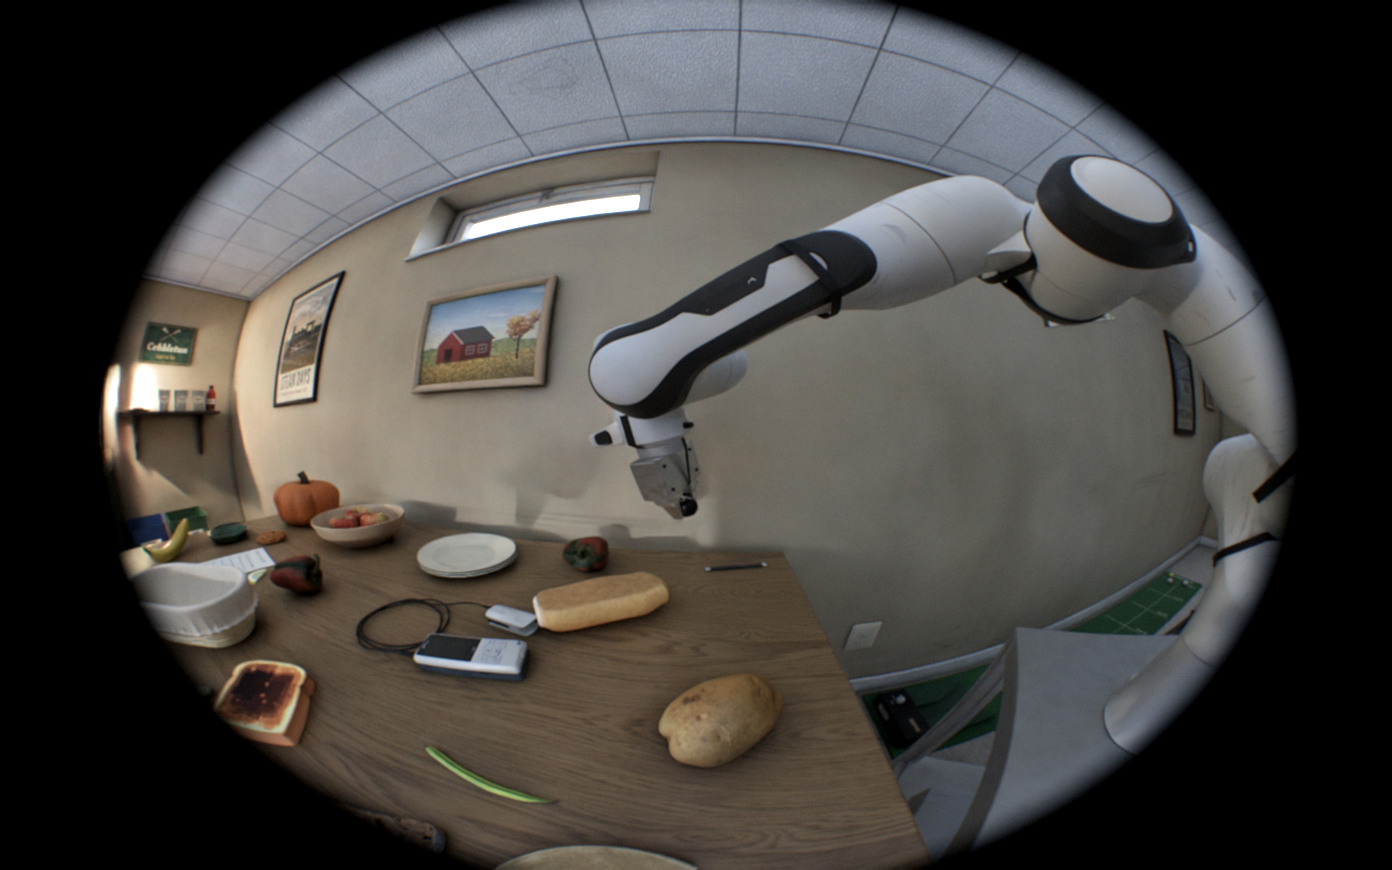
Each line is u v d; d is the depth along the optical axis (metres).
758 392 0.634
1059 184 0.054
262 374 0.699
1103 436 0.595
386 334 0.654
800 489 0.646
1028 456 0.617
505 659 0.219
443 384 0.638
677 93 0.355
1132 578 0.621
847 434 0.633
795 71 0.239
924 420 0.624
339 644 0.164
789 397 0.632
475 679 0.195
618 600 0.342
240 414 0.732
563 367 0.644
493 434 0.662
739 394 0.635
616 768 0.114
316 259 0.642
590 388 0.645
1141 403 0.568
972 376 0.609
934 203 0.134
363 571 0.347
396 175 0.443
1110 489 0.605
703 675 0.251
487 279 0.632
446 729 0.114
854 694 0.201
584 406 0.649
